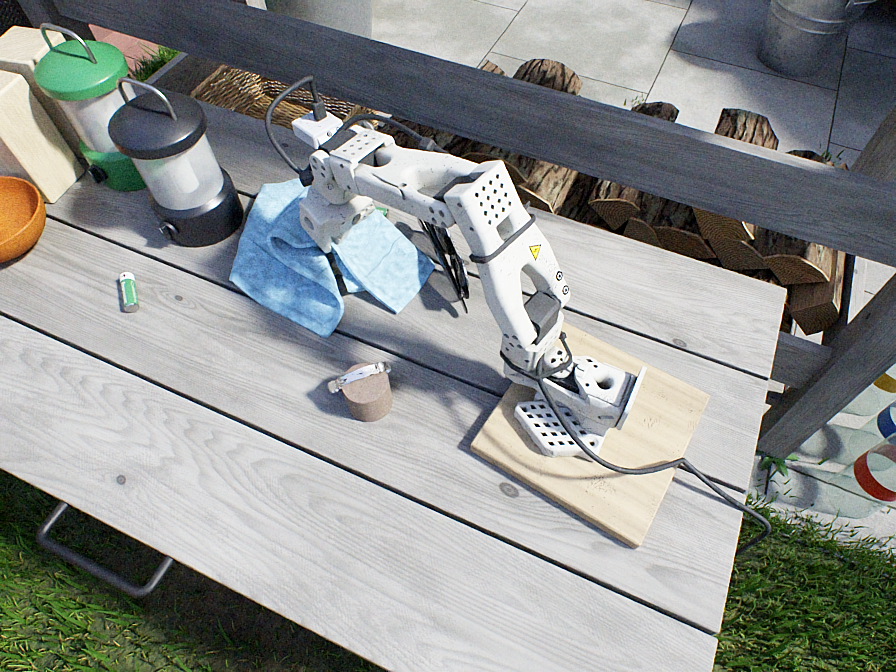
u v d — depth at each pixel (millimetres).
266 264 697
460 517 553
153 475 569
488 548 537
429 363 641
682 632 502
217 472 571
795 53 1753
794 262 990
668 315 679
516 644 495
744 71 1822
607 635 500
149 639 956
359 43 827
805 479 1120
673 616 518
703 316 679
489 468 578
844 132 1672
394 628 500
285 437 592
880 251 742
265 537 539
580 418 561
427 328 665
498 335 661
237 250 704
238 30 895
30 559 1025
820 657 961
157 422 599
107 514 548
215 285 693
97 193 772
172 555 530
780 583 1013
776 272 1022
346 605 509
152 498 557
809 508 1091
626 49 1877
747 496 1096
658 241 1064
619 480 556
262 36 884
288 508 554
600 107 758
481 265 463
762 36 1824
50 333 656
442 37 1898
